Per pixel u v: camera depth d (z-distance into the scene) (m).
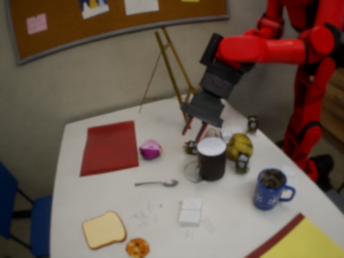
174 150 0.772
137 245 0.449
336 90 1.385
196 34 1.046
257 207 0.502
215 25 1.049
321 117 1.636
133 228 0.505
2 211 0.611
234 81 0.540
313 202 0.469
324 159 1.051
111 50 0.965
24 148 1.041
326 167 1.027
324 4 0.418
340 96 1.352
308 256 0.329
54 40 0.843
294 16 0.672
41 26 0.788
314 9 0.553
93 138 0.881
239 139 0.634
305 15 0.601
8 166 1.053
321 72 0.698
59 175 0.703
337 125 1.443
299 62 0.490
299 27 0.680
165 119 0.961
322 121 1.631
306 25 0.626
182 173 0.669
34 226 0.773
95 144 0.844
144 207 0.566
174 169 0.689
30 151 1.063
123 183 0.655
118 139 0.860
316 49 0.432
